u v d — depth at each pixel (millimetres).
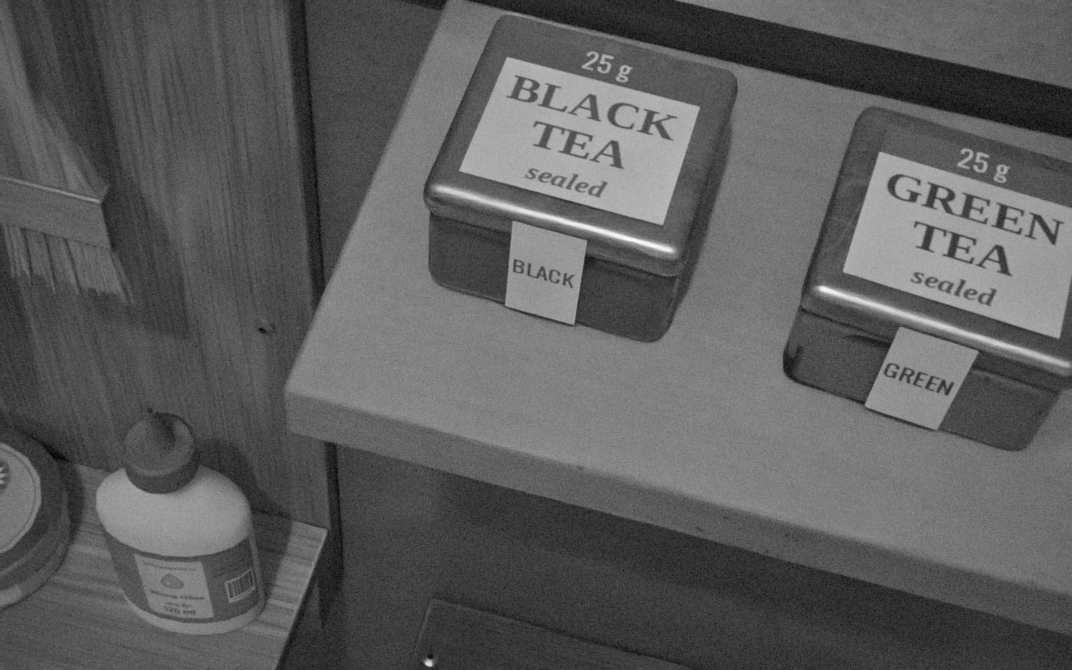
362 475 634
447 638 693
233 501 555
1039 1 369
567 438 336
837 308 320
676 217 327
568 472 335
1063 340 316
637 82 347
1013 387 323
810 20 390
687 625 668
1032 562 328
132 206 502
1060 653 607
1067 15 370
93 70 453
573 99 343
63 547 629
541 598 682
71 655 610
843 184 336
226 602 596
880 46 391
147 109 461
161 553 560
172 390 590
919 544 328
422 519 651
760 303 361
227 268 516
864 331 326
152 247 517
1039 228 331
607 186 329
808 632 645
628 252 324
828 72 402
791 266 367
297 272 508
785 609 635
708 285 363
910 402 335
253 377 568
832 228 329
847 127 394
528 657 691
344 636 768
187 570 570
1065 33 375
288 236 494
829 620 633
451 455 342
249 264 511
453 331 350
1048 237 330
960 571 328
